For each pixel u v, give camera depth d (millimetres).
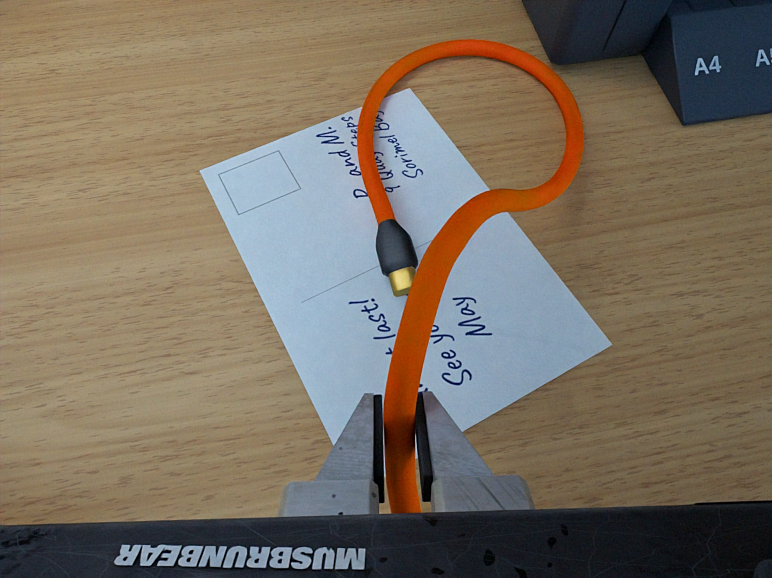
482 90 244
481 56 255
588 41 233
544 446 170
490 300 194
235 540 67
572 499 163
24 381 179
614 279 199
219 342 186
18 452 168
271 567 64
